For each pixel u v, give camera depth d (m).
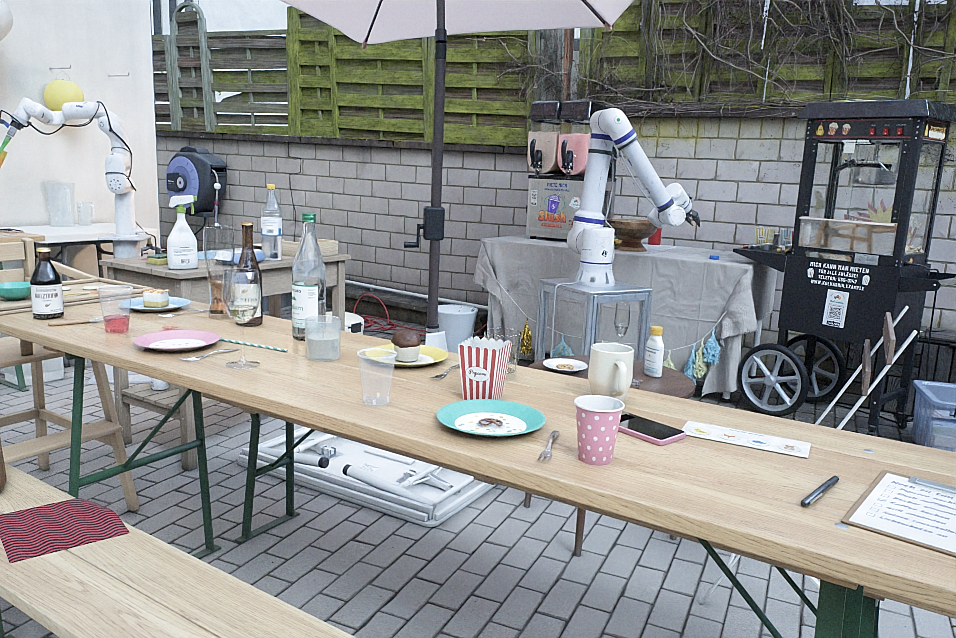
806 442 1.226
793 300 3.694
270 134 6.756
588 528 2.545
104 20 4.504
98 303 2.111
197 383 1.451
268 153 6.676
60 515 1.490
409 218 5.932
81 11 4.384
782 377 3.752
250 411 2.263
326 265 3.344
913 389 3.878
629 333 4.214
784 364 4.176
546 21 4.402
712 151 4.598
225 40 6.888
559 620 2.019
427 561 2.293
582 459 1.109
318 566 2.238
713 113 4.514
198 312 2.046
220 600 1.231
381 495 2.607
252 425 2.314
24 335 1.778
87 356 1.645
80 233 4.040
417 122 5.866
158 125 7.594
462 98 5.646
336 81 6.247
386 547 2.364
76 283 2.360
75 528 1.442
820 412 3.919
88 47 4.448
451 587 2.155
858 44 4.120
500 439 1.188
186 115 7.383
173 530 2.415
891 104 3.277
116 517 1.492
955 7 3.865
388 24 4.508
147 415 3.459
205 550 2.288
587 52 5.030
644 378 2.475
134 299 2.113
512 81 5.364
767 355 4.599
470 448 1.145
